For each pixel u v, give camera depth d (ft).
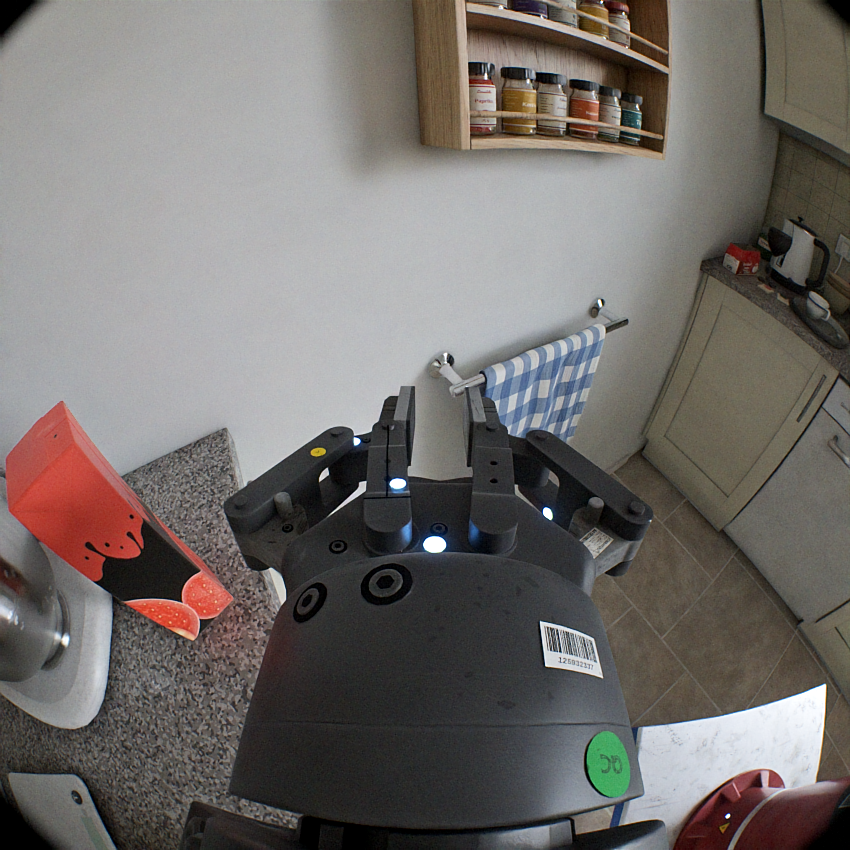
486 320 1.998
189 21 0.509
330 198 1.218
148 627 0.924
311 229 1.261
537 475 0.469
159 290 1.082
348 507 0.359
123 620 0.923
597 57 1.159
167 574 0.779
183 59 0.607
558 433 2.652
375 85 0.989
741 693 2.465
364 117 1.061
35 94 0.327
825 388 2.094
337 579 0.198
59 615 0.745
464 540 0.319
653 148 1.452
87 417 1.152
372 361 1.798
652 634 3.280
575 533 0.367
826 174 1.929
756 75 1.516
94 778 0.436
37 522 0.437
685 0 0.899
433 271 1.647
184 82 0.670
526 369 1.991
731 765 0.748
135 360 1.171
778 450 2.770
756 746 0.762
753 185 2.565
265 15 0.626
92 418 1.170
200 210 1.000
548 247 1.876
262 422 1.682
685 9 0.961
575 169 1.611
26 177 0.507
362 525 0.337
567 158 1.547
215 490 1.333
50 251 0.730
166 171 0.845
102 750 0.540
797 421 2.386
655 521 4.263
